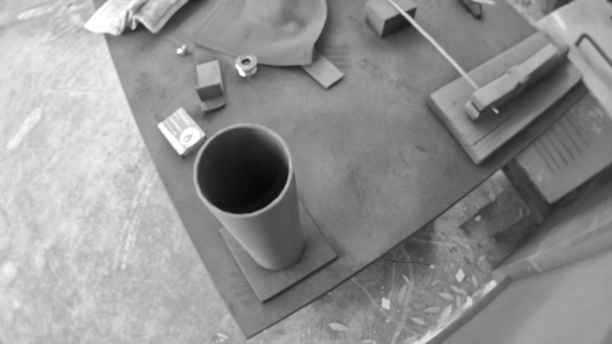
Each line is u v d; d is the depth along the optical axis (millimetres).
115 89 1376
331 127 442
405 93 457
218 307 1072
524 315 638
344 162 425
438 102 431
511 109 427
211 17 514
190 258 1128
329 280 379
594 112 572
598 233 570
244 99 460
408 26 500
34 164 1268
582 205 827
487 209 1156
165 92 469
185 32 507
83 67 1434
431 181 414
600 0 661
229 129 217
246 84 468
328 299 1075
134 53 498
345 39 491
